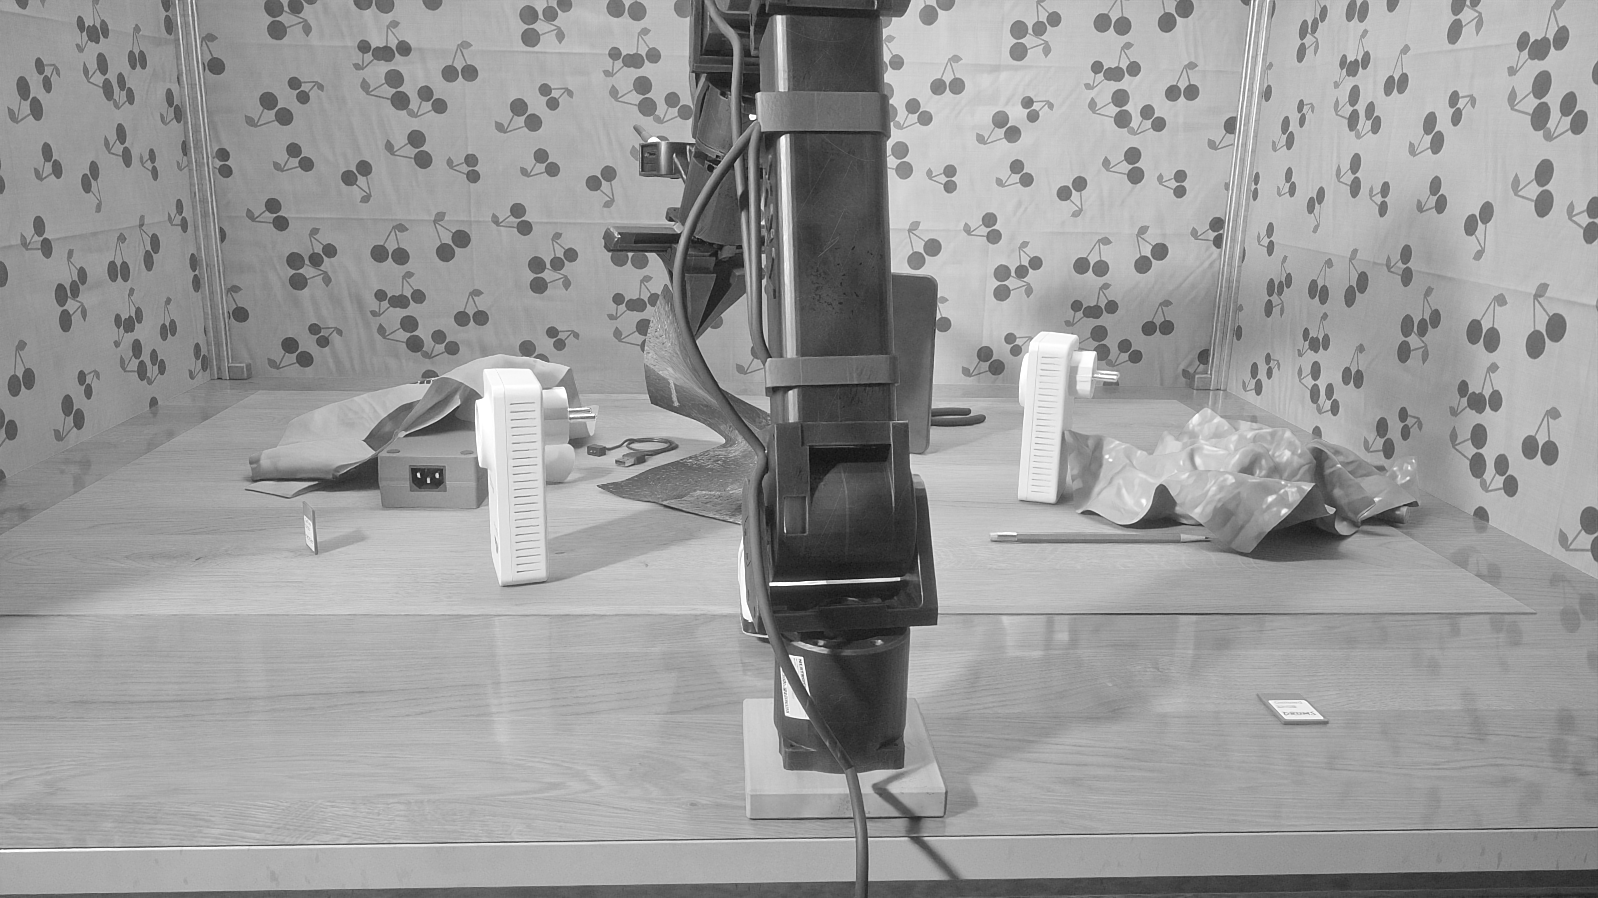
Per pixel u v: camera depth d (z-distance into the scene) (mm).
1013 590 772
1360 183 1129
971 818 513
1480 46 952
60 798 512
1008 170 1359
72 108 1057
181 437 1095
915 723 565
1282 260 1284
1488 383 939
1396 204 1068
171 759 545
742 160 535
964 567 811
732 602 741
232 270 1337
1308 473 912
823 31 527
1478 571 830
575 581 769
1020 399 953
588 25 1292
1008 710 611
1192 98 1350
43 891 482
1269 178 1316
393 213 1331
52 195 1026
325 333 1361
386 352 1371
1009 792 535
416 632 688
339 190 1321
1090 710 614
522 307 1367
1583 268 836
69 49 1051
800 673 512
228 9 1266
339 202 1324
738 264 891
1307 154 1231
